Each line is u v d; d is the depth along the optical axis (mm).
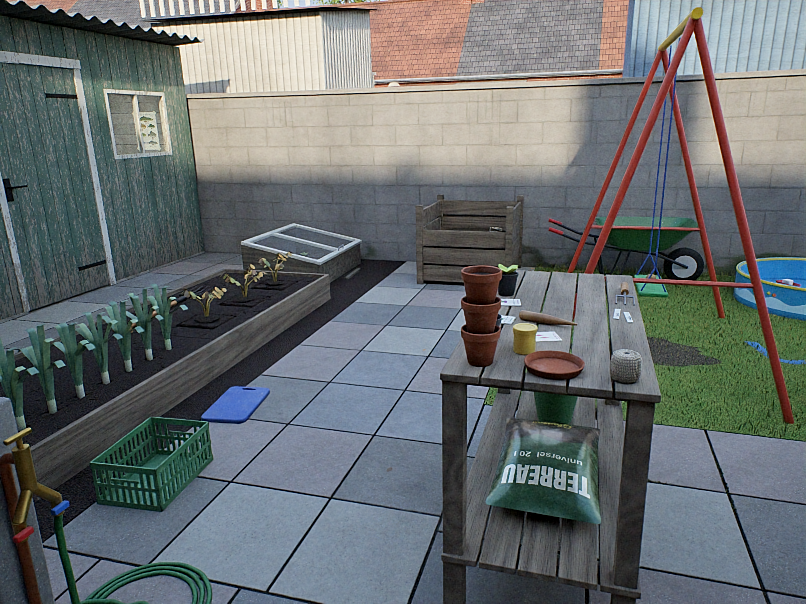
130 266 6212
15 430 1337
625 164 5827
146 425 2803
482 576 2073
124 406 3002
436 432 3028
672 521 2336
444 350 4099
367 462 2773
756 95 5374
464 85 6020
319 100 6512
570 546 1805
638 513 1577
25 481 1277
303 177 6815
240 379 3707
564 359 1676
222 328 4039
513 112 5984
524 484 1952
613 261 6109
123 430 3006
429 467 2723
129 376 3299
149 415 3181
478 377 1592
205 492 2580
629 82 5603
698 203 4403
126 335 3298
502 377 1581
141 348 3709
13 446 1335
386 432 3038
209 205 7263
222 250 7388
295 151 6755
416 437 2984
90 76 5590
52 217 5297
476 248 5562
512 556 1768
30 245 5108
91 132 5635
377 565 2133
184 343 3777
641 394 1477
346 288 5685
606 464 2224
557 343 1811
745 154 5522
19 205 4991
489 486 2104
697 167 5660
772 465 2697
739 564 2112
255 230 7180
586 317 2041
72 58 5394
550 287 2411
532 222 6229
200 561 2175
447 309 4986
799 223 5555
